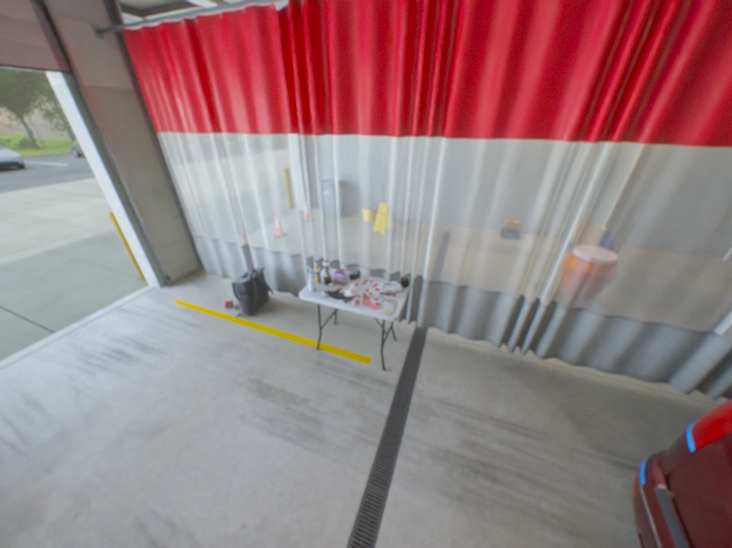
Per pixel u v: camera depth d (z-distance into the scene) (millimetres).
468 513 1627
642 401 2274
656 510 1164
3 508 1625
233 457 1900
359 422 2126
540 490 1727
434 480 1780
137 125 3184
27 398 2288
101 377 2486
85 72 2674
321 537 1532
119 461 1869
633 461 1869
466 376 2509
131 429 2067
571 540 1515
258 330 3056
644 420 2128
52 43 2381
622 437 2014
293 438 2017
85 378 2474
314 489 1736
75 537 1517
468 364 2633
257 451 1936
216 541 1513
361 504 1668
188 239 4074
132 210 3303
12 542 1491
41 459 1872
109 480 1768
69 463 1853
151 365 2613
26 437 2002
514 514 1621
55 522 1573
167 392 2354
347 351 2781
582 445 1967
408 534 1544
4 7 2101
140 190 3345
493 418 2153
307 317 3259
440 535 1539
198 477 1790
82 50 2621
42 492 1702
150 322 3171
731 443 972
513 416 2167
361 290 2471
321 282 2595
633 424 2101
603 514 1615
